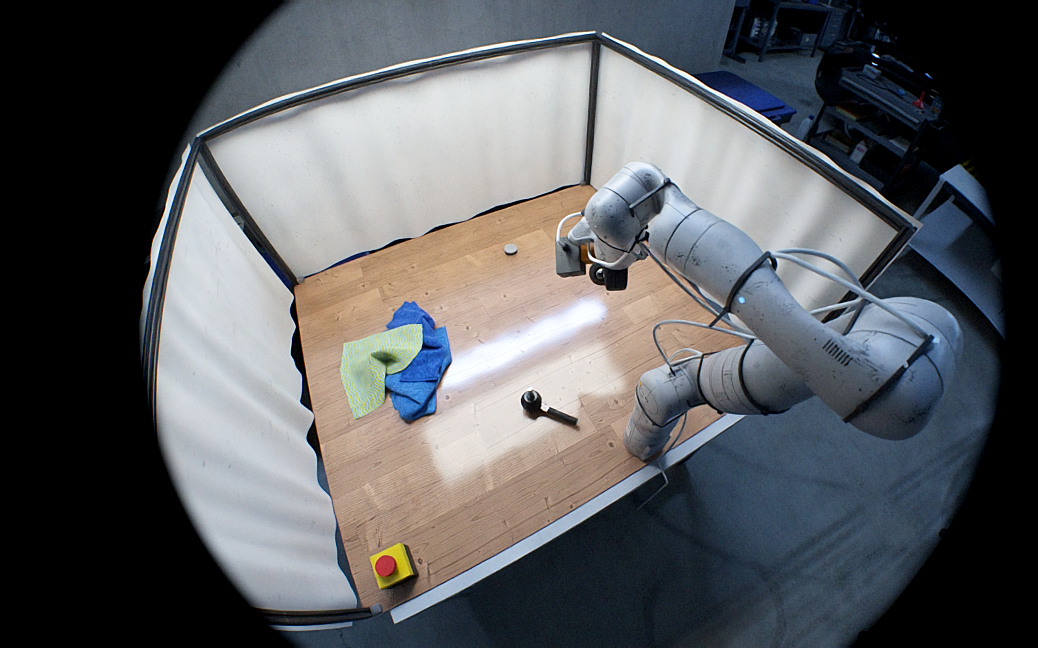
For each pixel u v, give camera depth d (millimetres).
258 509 550
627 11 1901
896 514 1600
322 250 1172
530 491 837
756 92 2164
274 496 606
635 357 1053
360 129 977
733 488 1696
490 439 905
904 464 1748
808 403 1957
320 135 927
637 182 414
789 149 718
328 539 728
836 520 1600
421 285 1186
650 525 1599
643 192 415
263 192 937
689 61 2355
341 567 1439
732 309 349
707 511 1635
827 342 272
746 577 1471
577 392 985
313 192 1035
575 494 836
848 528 1576
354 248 1245
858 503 1642
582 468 871
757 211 889
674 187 397
